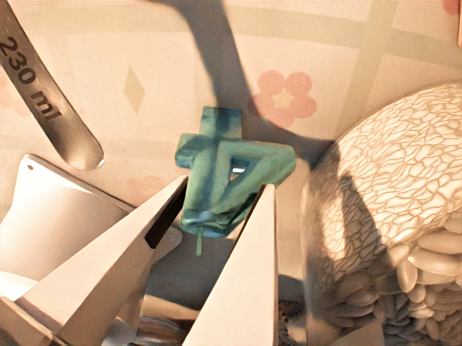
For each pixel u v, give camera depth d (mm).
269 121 151
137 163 175
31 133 162
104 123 156
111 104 148
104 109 150
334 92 138
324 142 158
